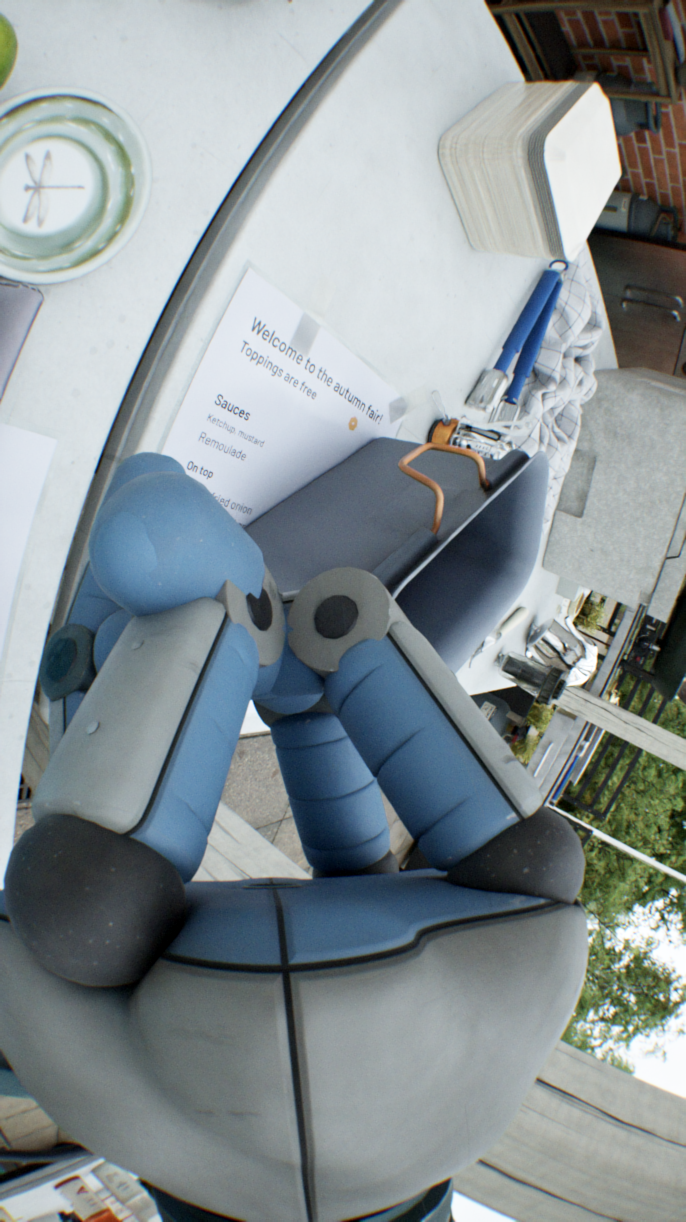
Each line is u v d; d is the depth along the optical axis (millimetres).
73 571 295
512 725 2482
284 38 188
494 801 74
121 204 181
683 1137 149
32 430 214
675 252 1718
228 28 163
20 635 250
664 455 746
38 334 195
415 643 92
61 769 57
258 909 50
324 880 101
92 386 230
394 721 85
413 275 377
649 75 1069
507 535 417
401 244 351
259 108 210
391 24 224
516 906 63
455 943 58
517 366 563
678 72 815
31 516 231
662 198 1759
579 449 859
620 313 1864
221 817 383
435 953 53
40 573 248
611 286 1885
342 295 332
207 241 269
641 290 1769
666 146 1412
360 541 315
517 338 517
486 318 488
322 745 119
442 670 89
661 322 1766
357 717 89
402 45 242
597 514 869
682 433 711
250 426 322
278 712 119
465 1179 170
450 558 439
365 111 260
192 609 79
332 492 366
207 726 68
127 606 79
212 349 275
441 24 249
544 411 613
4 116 114
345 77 233
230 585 84
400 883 76
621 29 902
